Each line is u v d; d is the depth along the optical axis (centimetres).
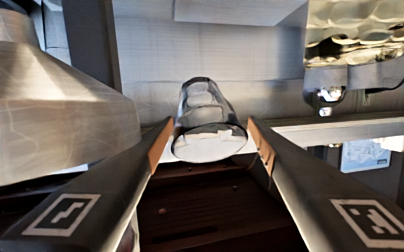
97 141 7.0
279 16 36.2
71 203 6.8
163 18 37.1
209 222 287.4
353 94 55.4
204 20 36.5
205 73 41.4
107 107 7.5
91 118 6.8
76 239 5.5
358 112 56.4
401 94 59.8
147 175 10.5
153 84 42.1
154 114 43.3
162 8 33.2
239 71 43.2
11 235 5.7
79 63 16.5
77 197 7.1
